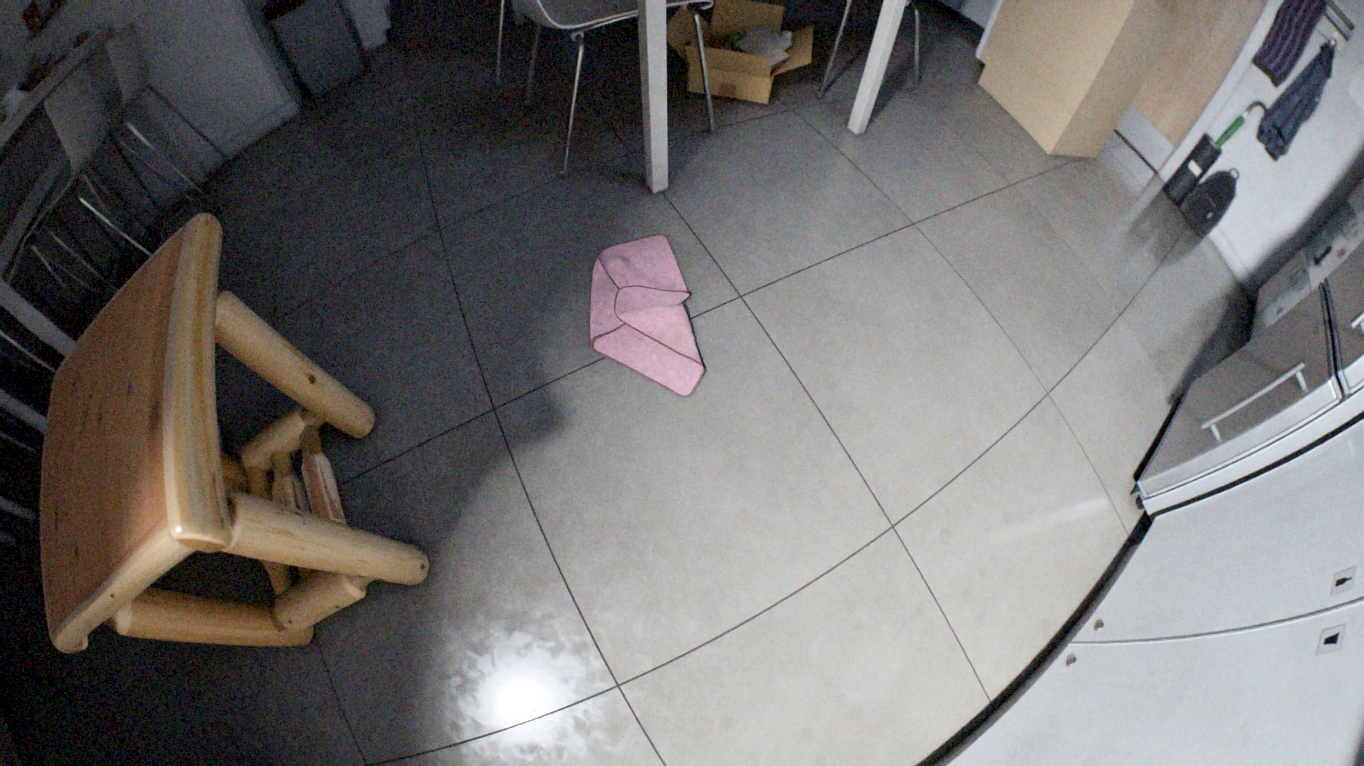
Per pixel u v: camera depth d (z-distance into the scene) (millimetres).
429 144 1360
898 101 1492
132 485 243
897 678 699
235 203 1329
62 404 274
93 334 327
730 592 786
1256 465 422
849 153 1315
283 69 1447
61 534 196
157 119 1005
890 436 914
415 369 980
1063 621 709
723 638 749
